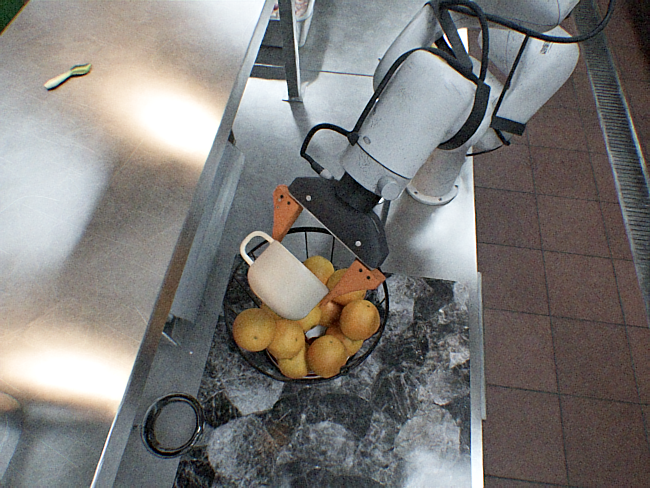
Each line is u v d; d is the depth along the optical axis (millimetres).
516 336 1594
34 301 380
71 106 502
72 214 427
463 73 399
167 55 549
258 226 888
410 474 665
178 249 417
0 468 303
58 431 328
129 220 424
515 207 1882
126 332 368
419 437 691
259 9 600
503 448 1404
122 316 375
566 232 1821
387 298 634
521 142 2072
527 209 1878
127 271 396
